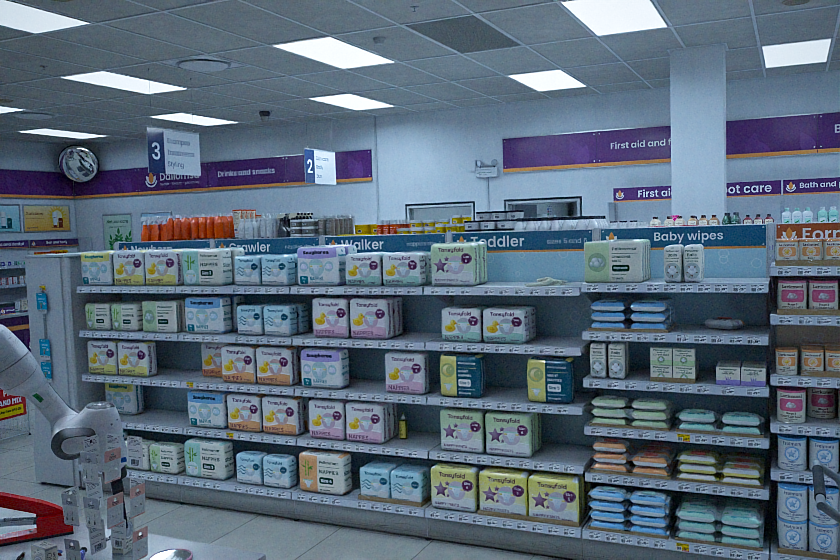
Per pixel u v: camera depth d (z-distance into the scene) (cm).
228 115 1038.2
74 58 679.2
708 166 715.4
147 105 936.8
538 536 431.5
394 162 1079.5
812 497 375.9
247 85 830.7
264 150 1165.4
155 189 1253.7
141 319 554.2
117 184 1285.8
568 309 460.9
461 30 624.2
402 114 1069.1
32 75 744.4
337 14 567.1
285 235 569.5
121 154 1279.9
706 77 710.4
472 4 553.3
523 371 475.2
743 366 392.1
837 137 856.4
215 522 499.3
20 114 957.0
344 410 488.2
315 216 1137.9
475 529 446.8
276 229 576.6
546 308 466.4
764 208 885.9
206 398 529.5
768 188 864.3
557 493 425.2
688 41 692.3
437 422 501.4
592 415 459.9
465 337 448.8
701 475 401.4
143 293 594.3
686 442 400.0
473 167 1033.0
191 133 775.9
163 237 607.4
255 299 552.3
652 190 914.9
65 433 209.7
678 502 443.4
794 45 719.4
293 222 547.3
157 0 519.3
